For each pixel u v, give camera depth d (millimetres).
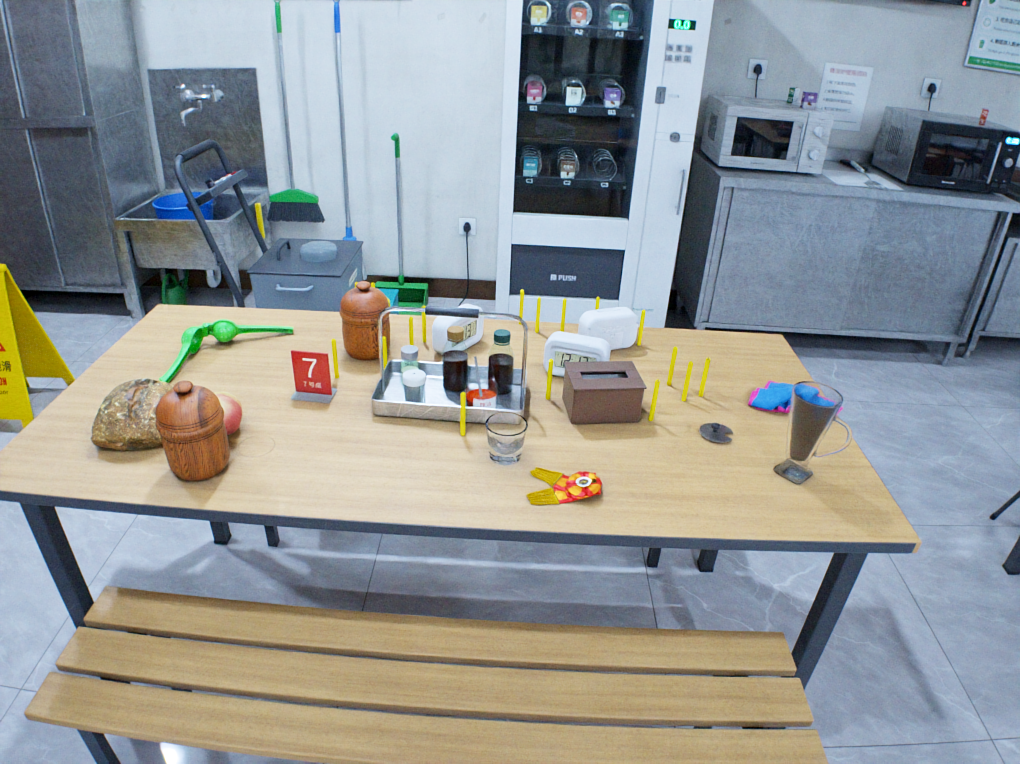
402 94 3133
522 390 1326
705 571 1971
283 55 2969
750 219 2839
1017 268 2989
